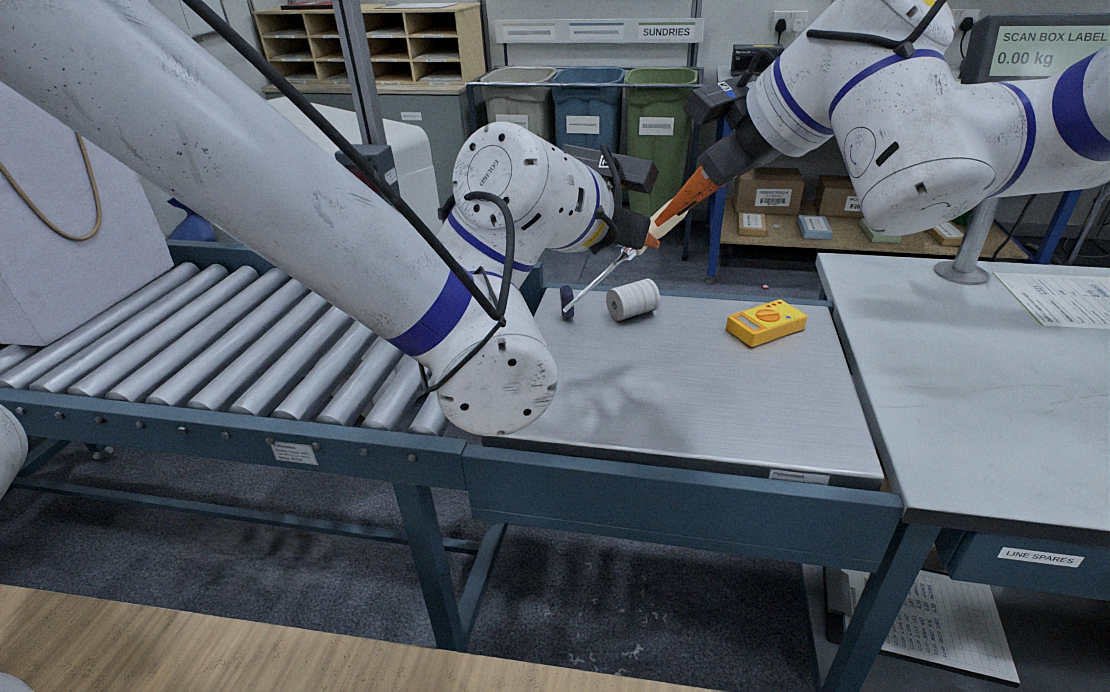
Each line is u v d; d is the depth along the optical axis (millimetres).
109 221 1179
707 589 1446
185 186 361
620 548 1551
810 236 2670
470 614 1244
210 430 909
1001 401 891
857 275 1232
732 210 2982
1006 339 1026
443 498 1706
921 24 495
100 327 1148
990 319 1080
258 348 1058
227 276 1353
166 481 1788
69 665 640
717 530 826
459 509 1671
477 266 561
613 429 859
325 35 2800
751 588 1446
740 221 2774
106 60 316
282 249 396
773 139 628
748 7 2736
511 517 893
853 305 1133
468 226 569
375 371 1002
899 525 804
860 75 520
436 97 2769
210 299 1223
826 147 3009
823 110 581
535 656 1321
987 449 809
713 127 3054
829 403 895
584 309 1143
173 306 1218
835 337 1042
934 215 523
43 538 1623
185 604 1448
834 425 855
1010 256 2492
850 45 529
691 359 998
